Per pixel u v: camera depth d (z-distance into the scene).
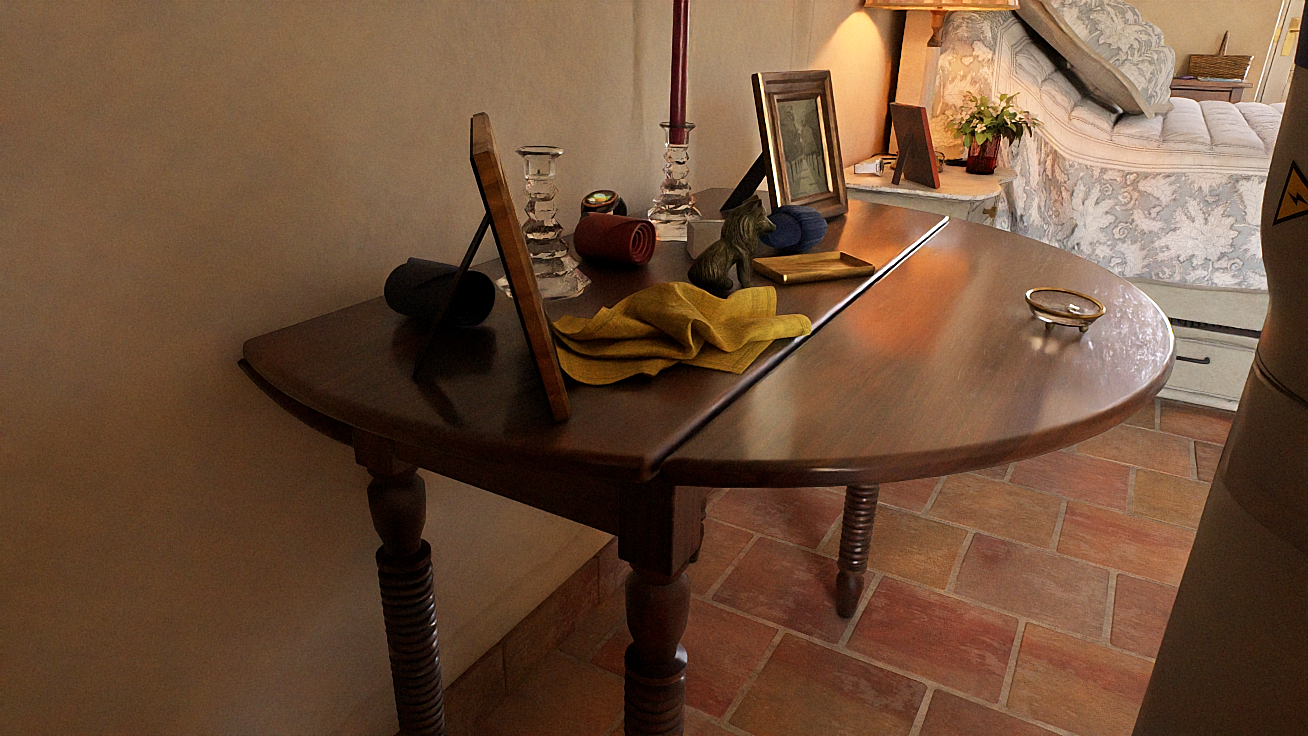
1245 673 0.199
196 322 0.749
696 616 1.518
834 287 0.940
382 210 0.908
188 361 0.750
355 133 0.855
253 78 0.747
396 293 0.777
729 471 0.558
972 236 1.190
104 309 0.678
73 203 0.642
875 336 0.793
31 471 0.657
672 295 0.744
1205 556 0.215
